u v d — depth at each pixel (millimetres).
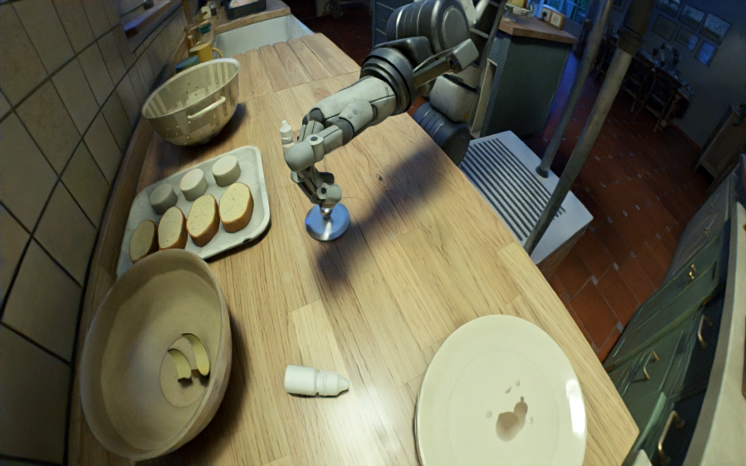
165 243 329
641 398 501
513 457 205
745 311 282
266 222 365
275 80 680
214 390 182
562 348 281
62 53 227
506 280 339
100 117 340
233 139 514
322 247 364
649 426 362
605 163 2173
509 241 376
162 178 449
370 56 259
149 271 249
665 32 2935
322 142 194
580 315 1261
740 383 207
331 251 360
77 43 262
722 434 175
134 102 492
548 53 1569
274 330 295
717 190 1205
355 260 353
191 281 268
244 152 468
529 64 1568
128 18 611
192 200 404
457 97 560
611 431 214
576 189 1884
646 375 546
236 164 425
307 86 648
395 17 269
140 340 243
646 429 360
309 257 354
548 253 727
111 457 182
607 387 245
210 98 418
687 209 1893
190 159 480
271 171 452
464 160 956
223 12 1530
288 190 425
